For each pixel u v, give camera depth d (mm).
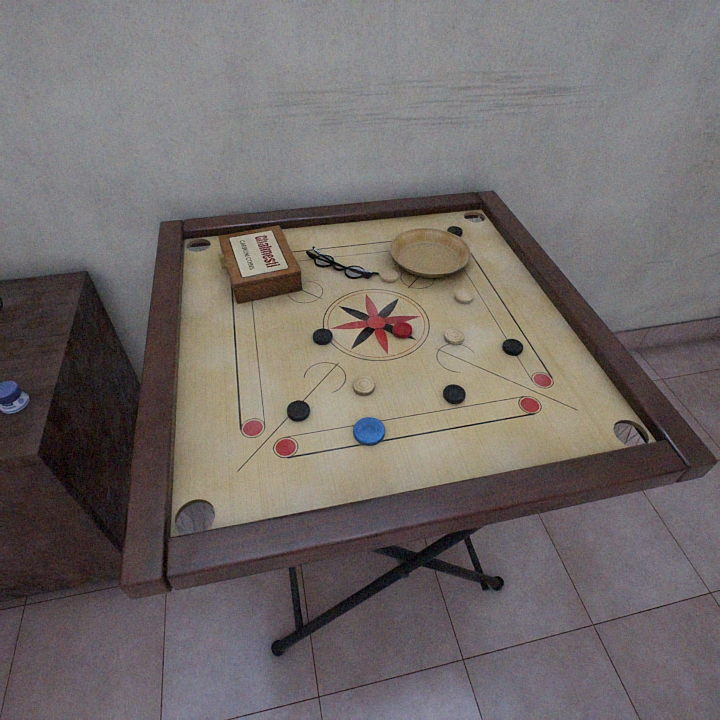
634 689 985
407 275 874
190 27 770
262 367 713
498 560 1164
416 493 557
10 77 763
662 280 1457
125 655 1009
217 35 785
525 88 957
